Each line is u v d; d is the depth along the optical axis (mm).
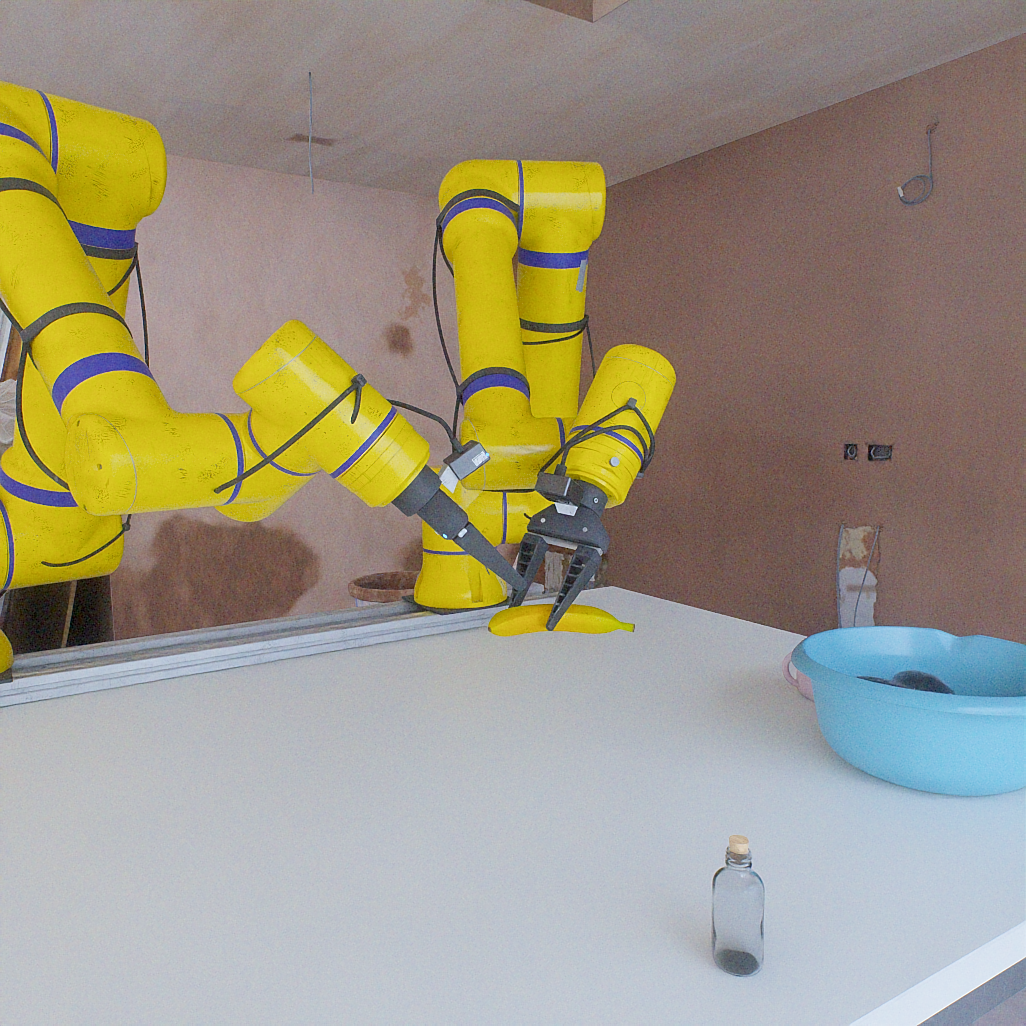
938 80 2901
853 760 990
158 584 3848
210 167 3817
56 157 1088
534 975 655
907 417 3071
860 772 1015
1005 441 2802
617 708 1242
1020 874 795
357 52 2708
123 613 3777
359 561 4397
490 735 1143
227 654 1464
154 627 3855
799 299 3409
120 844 869
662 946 689
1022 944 722
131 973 668
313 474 915
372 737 1142
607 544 991
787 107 3248
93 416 796
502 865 813
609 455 996
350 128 3401
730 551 3806
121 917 742
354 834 878
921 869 802
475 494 1699
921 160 2966
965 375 2892
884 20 2560
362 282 4270
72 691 1341
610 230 4305
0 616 5465
